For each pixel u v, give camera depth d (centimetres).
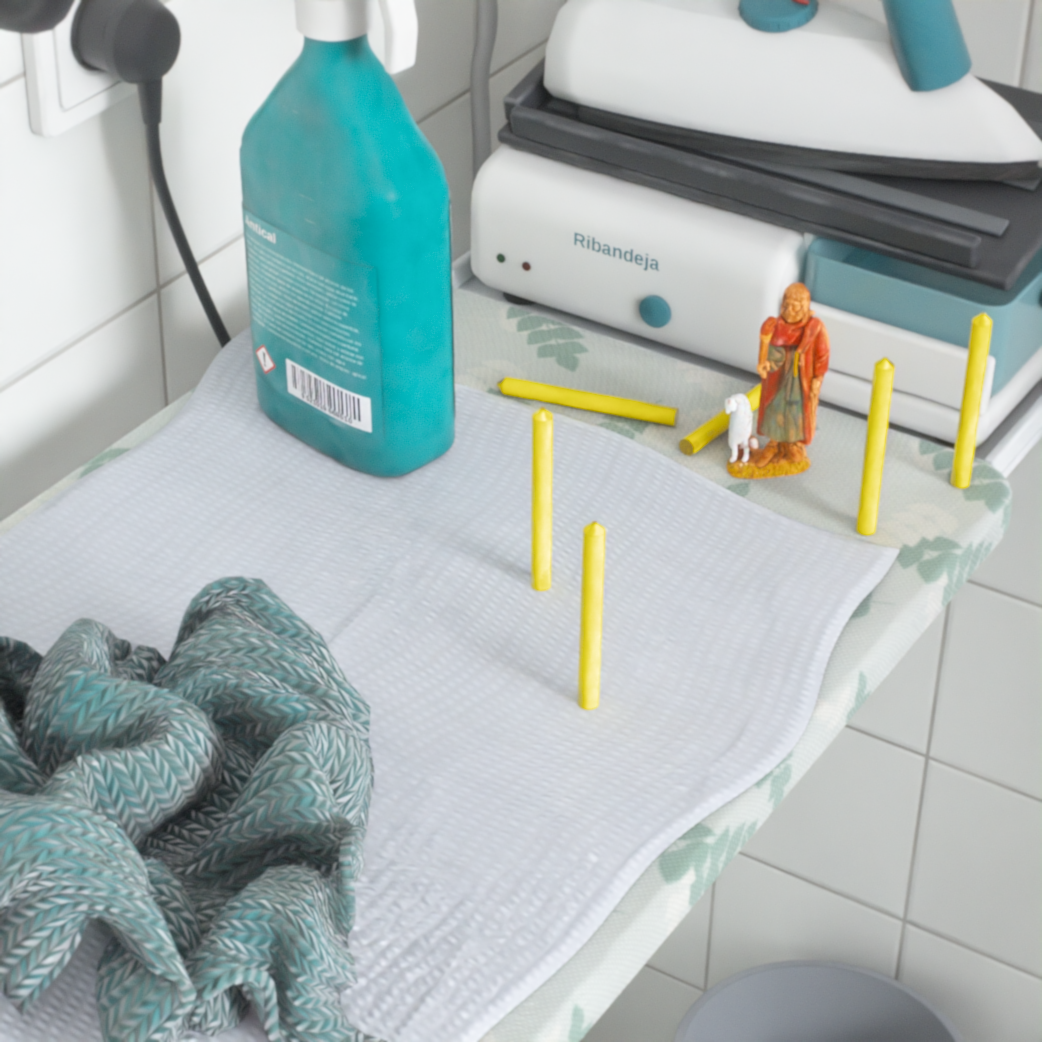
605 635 109.0
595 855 97.2
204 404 123.8
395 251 111.4
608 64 131.0
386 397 115.5
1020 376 127.8
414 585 111.8
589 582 101.0
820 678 106.5
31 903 83.4
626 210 130.6
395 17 106.4
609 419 123.6
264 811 91.7
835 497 118.3
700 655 107.9
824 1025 183.8
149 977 84.1
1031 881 171.1
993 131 125.5
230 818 92.7
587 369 127.5
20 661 101.0
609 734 103.5
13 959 84.8
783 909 185.3
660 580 112.4
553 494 118.0
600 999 92.8
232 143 131.8
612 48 130.8
